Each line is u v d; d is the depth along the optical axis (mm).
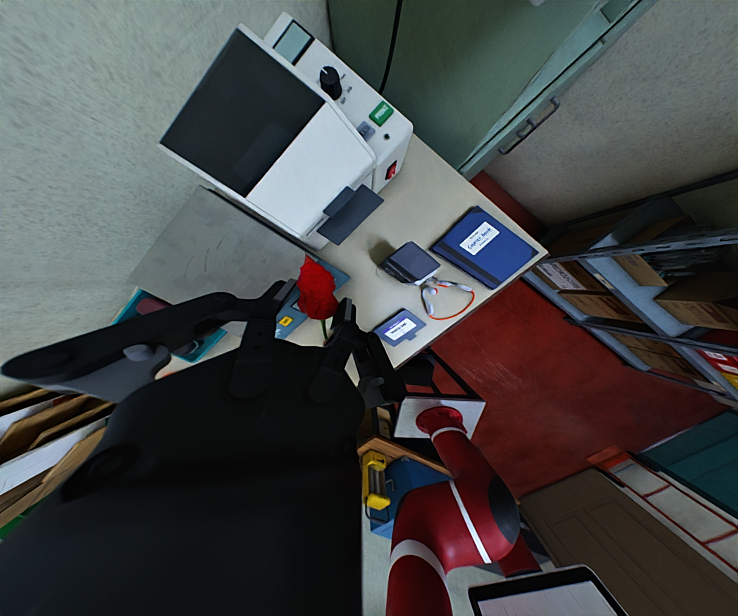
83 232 268
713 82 459
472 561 331
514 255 376
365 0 228
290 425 58
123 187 260
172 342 68
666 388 1560
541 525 1723
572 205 922
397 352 455
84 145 208
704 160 572
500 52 204
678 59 458
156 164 265
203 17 197
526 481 1882
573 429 1675
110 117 206
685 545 1297
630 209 798
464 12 193
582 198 867
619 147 651
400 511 400
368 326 431
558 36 175
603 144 667
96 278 331
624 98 554
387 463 1112
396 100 318
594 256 700
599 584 299
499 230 360
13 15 139
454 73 242
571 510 1696
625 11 297
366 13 238
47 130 185
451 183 346
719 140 526
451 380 1463
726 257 757
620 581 1323
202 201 284
